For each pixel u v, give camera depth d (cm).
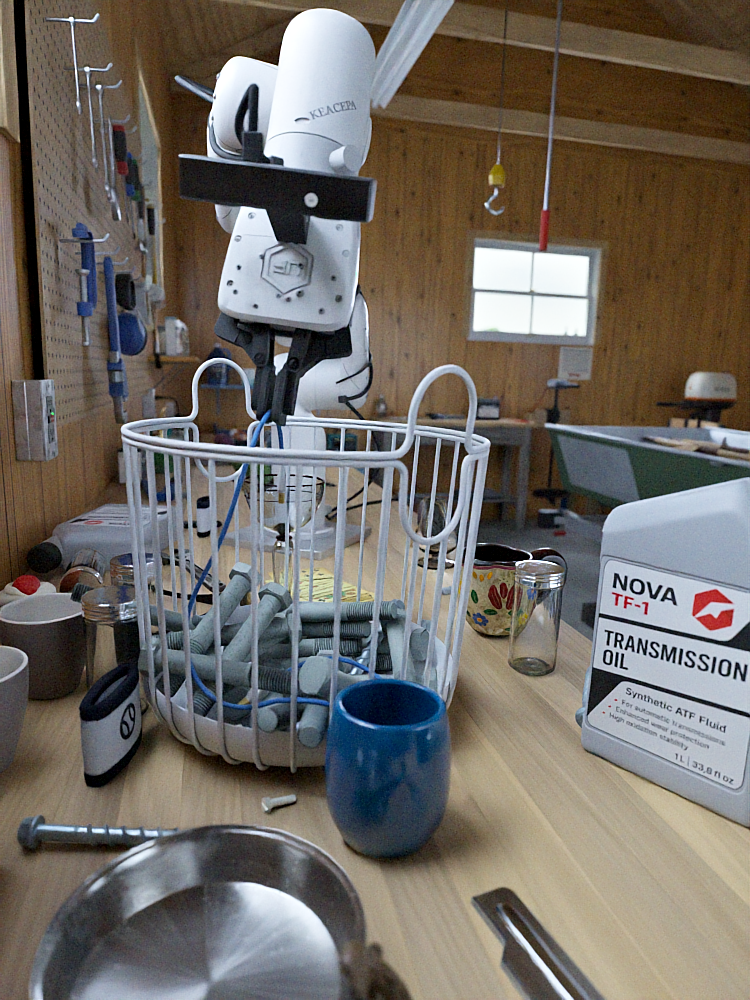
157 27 324.1
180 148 451.1
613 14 498.5
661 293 554.4
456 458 61.8
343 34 48.1
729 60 369.5
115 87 123.2
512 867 40.5
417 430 66.1
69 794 46.1
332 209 41.3
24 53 96.4
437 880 39.3
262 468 68.9
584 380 554.4
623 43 354.1
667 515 46.2
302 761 47.1
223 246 470.2
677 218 544.0
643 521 47.5
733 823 45.0
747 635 42.9
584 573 412.5
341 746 39.6
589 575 408.6
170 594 84.7
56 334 104.8
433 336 517.8
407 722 45.6
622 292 546.2
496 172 223.5
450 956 34.1
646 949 34.7
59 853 40.4
